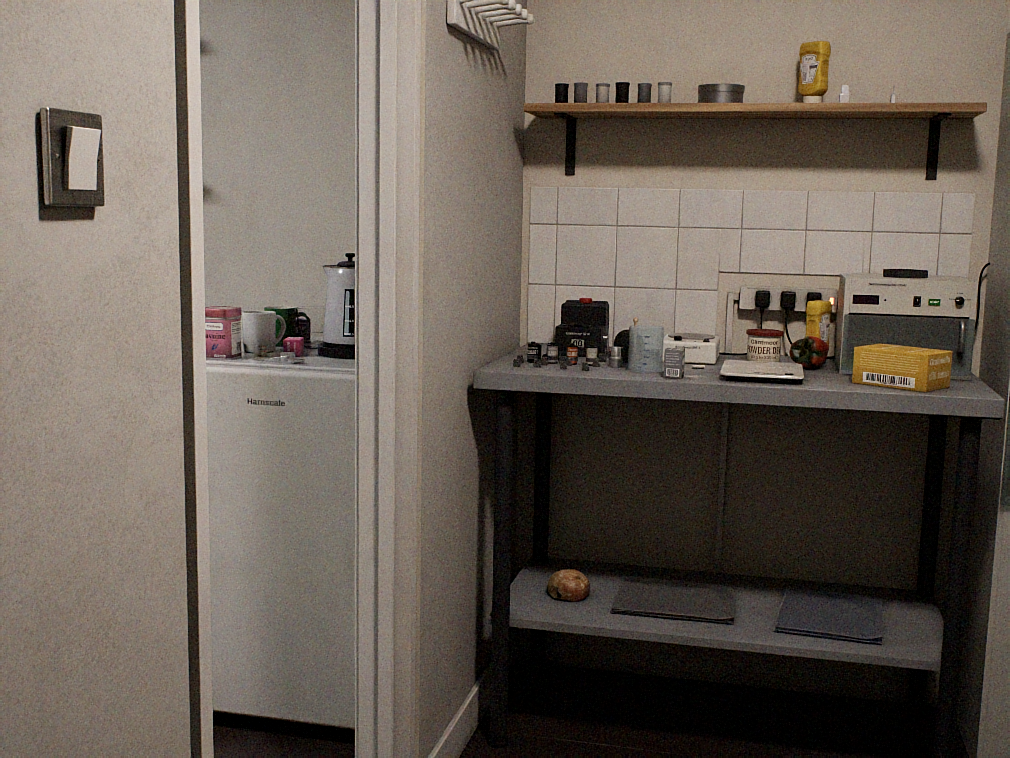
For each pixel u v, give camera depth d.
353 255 2.724
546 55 2.866
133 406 1.184
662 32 2.794
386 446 2.126
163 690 1.276
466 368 2.476
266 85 3.046
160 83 1.201
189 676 1.362
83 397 1.096
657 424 2.933
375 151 2.064
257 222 3.107
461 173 2.354
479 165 2.491
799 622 2.558
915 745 2.648
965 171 2.681
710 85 2.642
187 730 1.335
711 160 2.810
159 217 1.214
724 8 2.753
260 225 3.107
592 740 2.641
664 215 2.849
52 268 1.039
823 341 2.587
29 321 1.011
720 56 2.771
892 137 2.707
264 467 2.532
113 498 1.157
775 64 2.744
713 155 2.807
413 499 2.151
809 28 2.715
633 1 2.799
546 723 2.723
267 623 2.585
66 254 1.058
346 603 2.533
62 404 1.064
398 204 2.068
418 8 2.023
